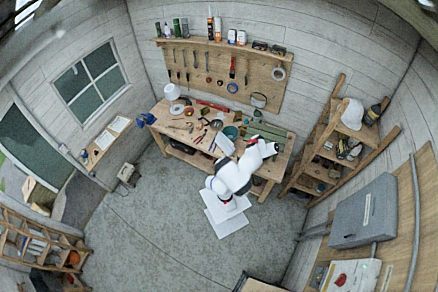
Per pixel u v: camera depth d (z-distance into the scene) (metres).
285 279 1.515
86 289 1.205
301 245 1.693
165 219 2.084
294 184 1.829
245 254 1.823
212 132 1.767
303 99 1.383
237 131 1.663
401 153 0.646
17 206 0.713
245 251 1.846
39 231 0.995
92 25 1.046
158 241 1.903
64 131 1.266
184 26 1.197
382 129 0.942
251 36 1.154
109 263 1.633
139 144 2.568
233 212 1.332
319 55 1.008
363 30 0.671
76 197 2.172
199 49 1.445
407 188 0.498
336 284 0.587
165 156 2.624
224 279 1.640
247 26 1.096
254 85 1.509
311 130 1.598
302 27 0.909
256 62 1.308
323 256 1.062
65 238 1.329
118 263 1.657
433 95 0.369
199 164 2.295
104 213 2.067
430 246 0.199
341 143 1.172
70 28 0.839
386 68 0.745
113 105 1.821
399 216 0.485
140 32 1.545
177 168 2.538
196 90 1.964
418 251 0.253
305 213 2.087
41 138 1.647
